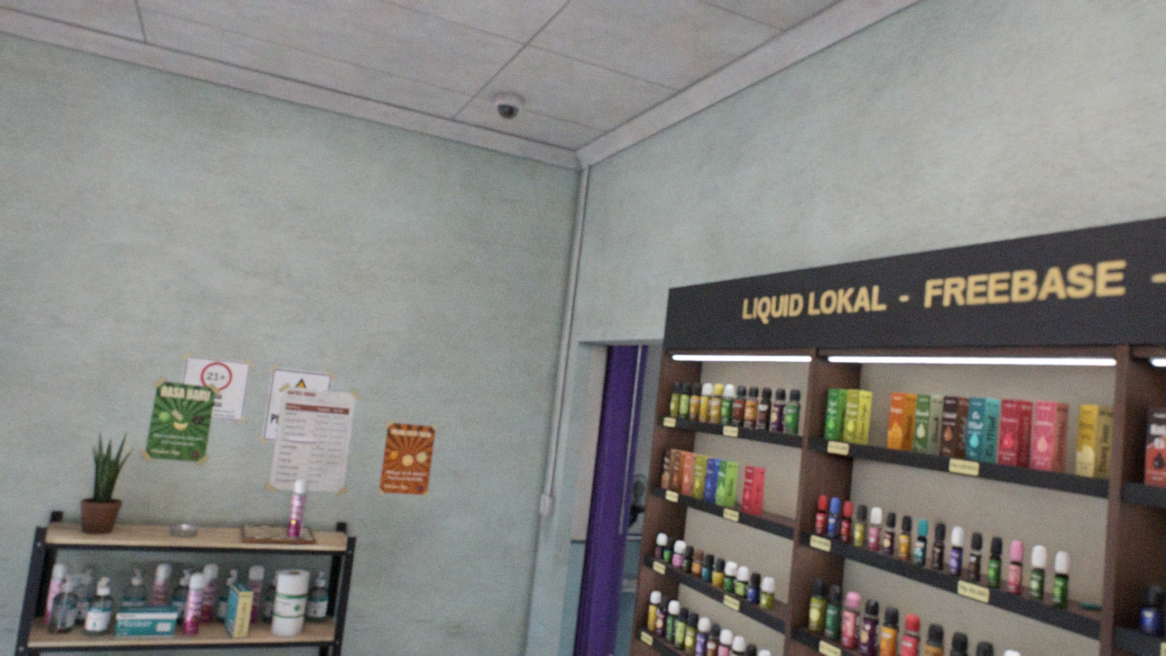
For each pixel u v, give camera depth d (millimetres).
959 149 1836
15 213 2943
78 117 3034
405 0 2482
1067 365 1516
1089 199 1537
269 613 3152
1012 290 1476
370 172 3477
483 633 3625
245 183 3269
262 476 3263
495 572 3656
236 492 3221
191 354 3168
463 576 3595
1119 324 1291
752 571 2273
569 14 2449
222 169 3235
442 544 3560
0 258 2921
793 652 1887
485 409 3659
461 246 3635
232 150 3252
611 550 3604
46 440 2962
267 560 3262
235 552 2942
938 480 1744
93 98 3056
